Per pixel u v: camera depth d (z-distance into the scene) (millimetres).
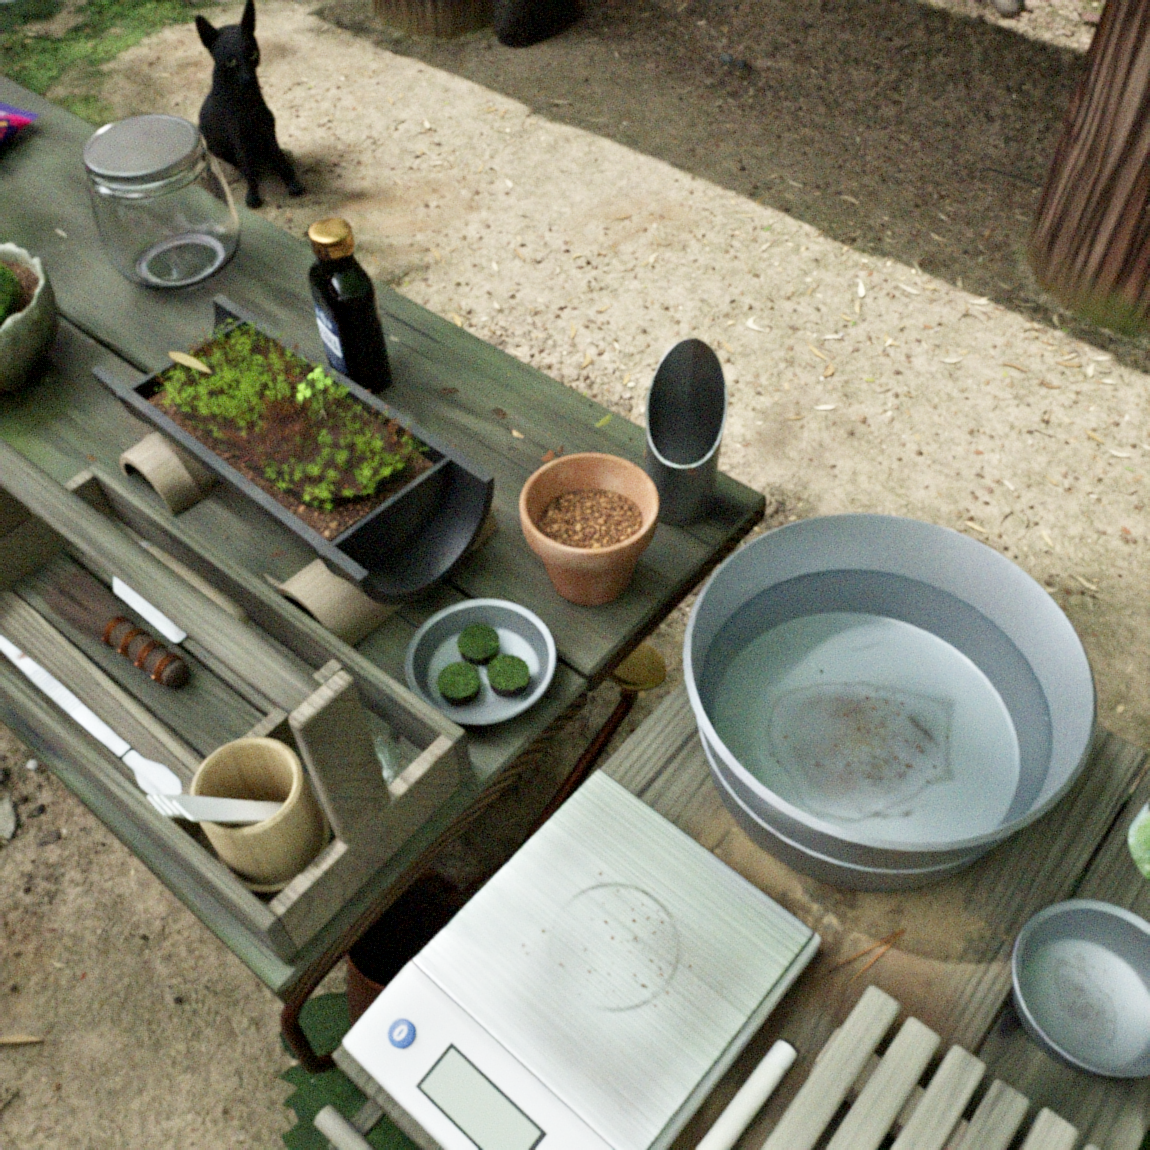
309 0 2496
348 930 646
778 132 2101
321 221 835
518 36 2314
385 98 2214
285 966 627
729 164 2034
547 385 925
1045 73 2044
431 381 931
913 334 1726
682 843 673
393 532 753
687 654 675
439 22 2325
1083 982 647
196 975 1131
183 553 779
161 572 589
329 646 702
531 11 2274
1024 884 688
